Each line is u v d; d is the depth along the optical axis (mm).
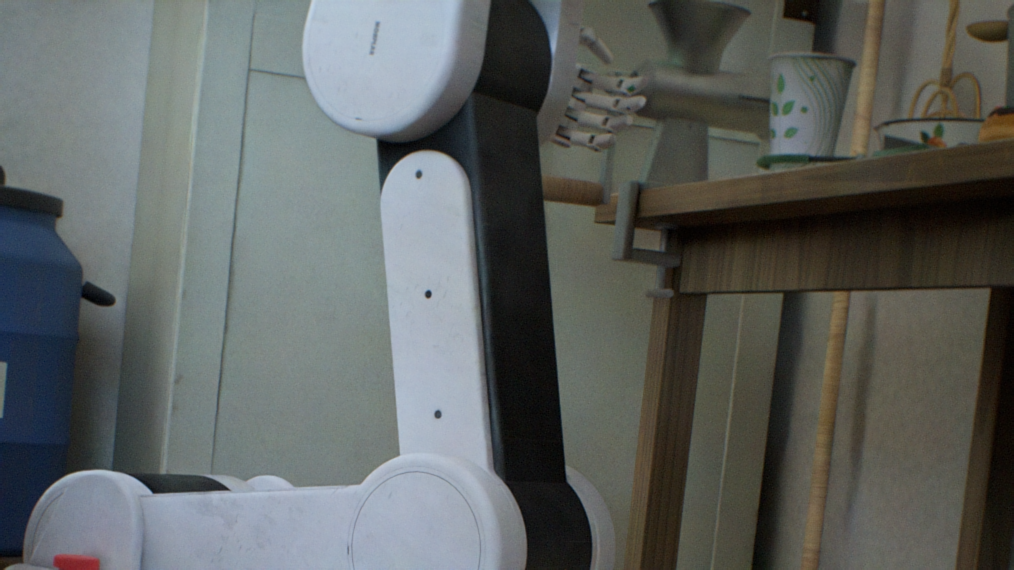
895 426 2723
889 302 2759
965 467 2560
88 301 3075
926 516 2636
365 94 1746
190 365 2716
